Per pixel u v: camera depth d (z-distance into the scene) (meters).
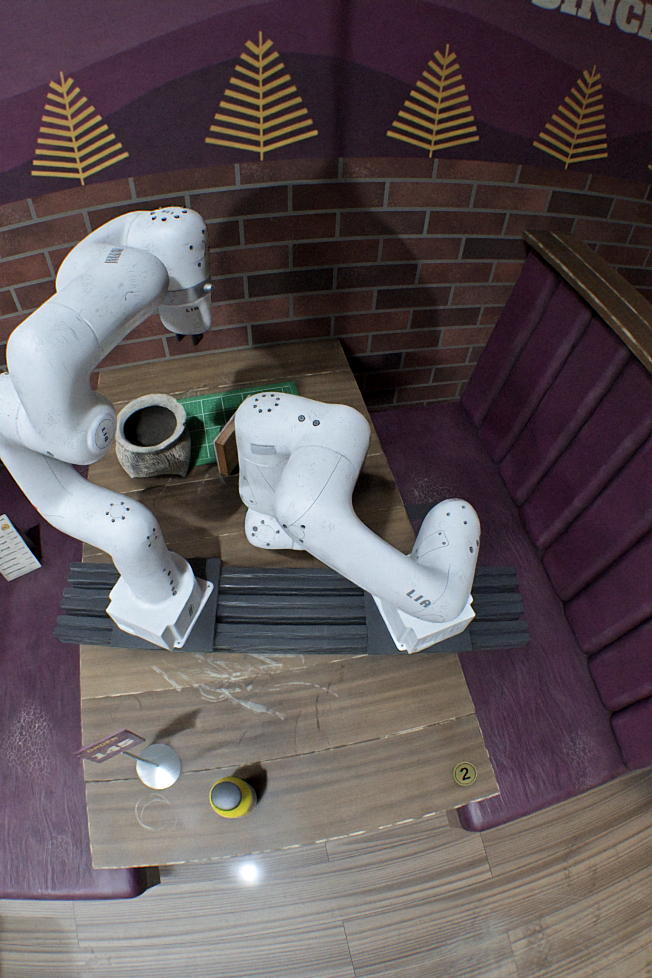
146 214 0.511
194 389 1.225
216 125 0.840
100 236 0.484
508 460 1.382
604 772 0.945
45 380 0.390
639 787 1.286
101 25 0.626
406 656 0.840
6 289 1.014
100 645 0.835
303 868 1.199
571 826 1.237
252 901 1.138
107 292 0.426
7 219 0.882
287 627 0.828
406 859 1.211
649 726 0.884
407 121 0.893
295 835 0.665
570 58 0.780
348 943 1.067
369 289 1.249
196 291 0.562
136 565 0.650
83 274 0.430
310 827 0.672
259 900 1.140
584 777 0.942
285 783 0.713
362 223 1.089
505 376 1.378
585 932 1.033
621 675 0.977
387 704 0.790
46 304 0.402
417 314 1.343
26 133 0.750
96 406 0.459
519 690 1.073
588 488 1.083
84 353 0.410
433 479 1.435
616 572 1.002
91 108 0.750
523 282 1.228
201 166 0.906
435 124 0.905
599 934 1.022
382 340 1.399
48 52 0.637
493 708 1.050
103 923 1.066
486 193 1.061
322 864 1.206
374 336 1.382
